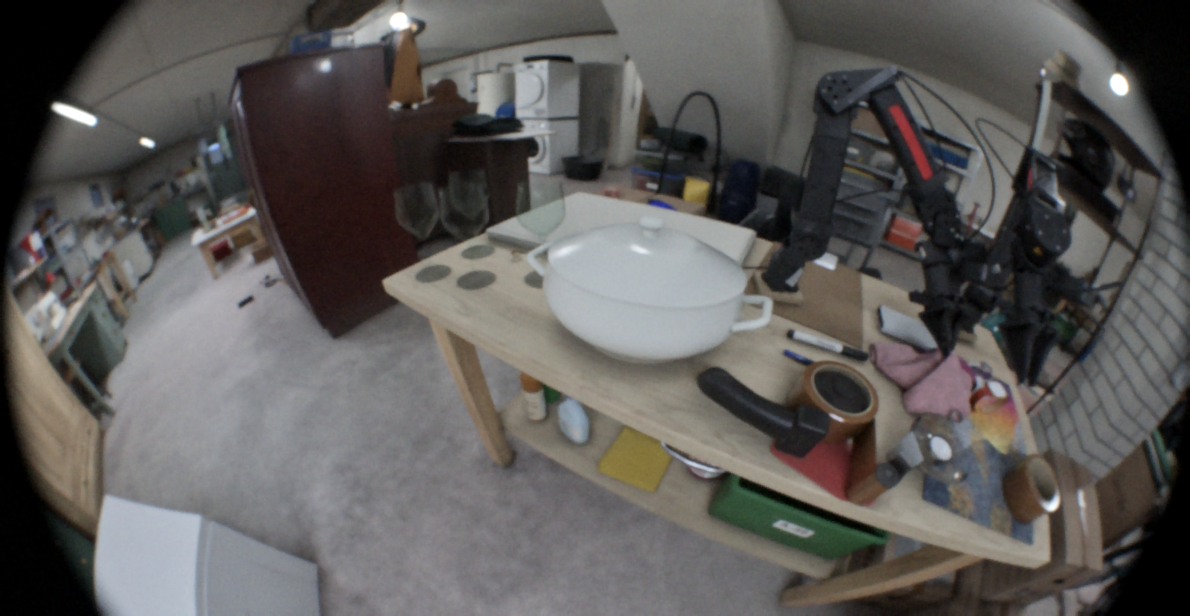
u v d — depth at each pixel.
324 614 0.516
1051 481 0.159
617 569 0.800
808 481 0.286
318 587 0.586
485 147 1.836
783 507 0.555
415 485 0.969
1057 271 0.511
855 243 1.683
